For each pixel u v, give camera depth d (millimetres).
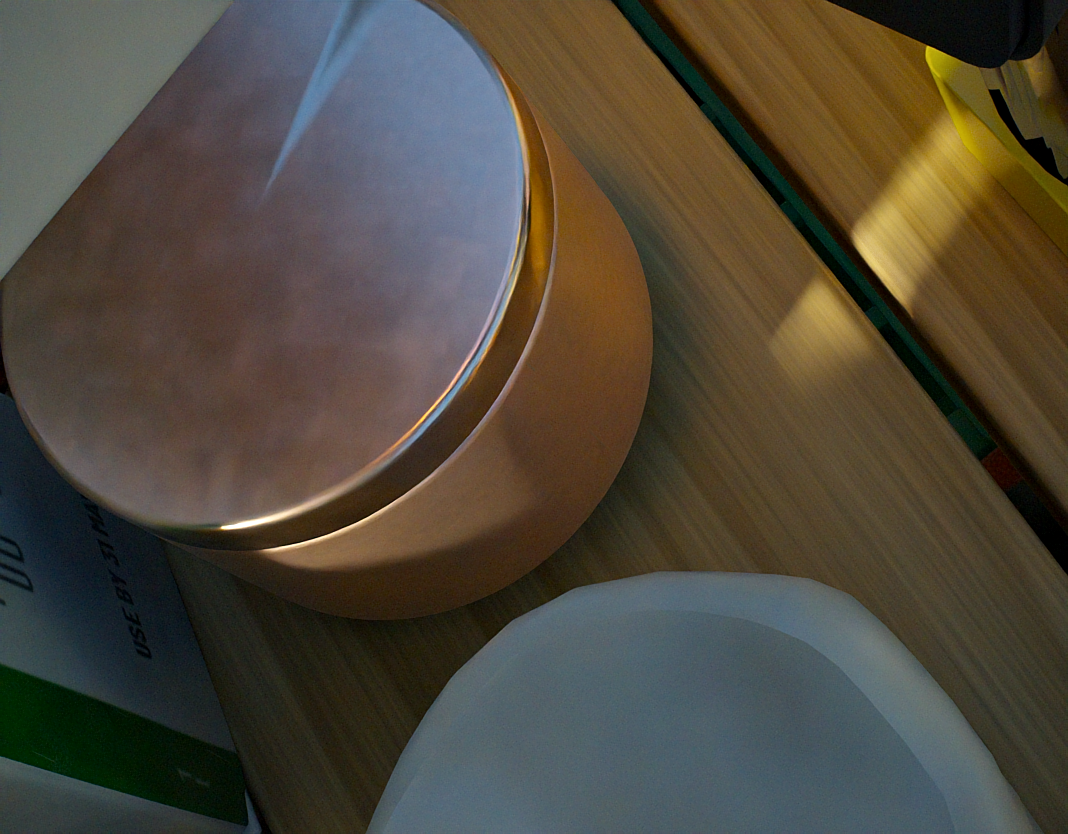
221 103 263
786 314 292
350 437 241
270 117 259
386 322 244
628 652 208
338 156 253
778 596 202
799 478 283
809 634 198
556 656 211
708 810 204
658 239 303
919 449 278
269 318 250
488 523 264
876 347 286
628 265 279
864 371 285
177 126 264
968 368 280
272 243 253
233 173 259
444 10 255
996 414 277
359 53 257
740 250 297
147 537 312
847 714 197
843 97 299
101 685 268
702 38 311
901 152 293
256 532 244
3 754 237
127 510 249
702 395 292
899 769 198
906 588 273
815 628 198
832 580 277
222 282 254
